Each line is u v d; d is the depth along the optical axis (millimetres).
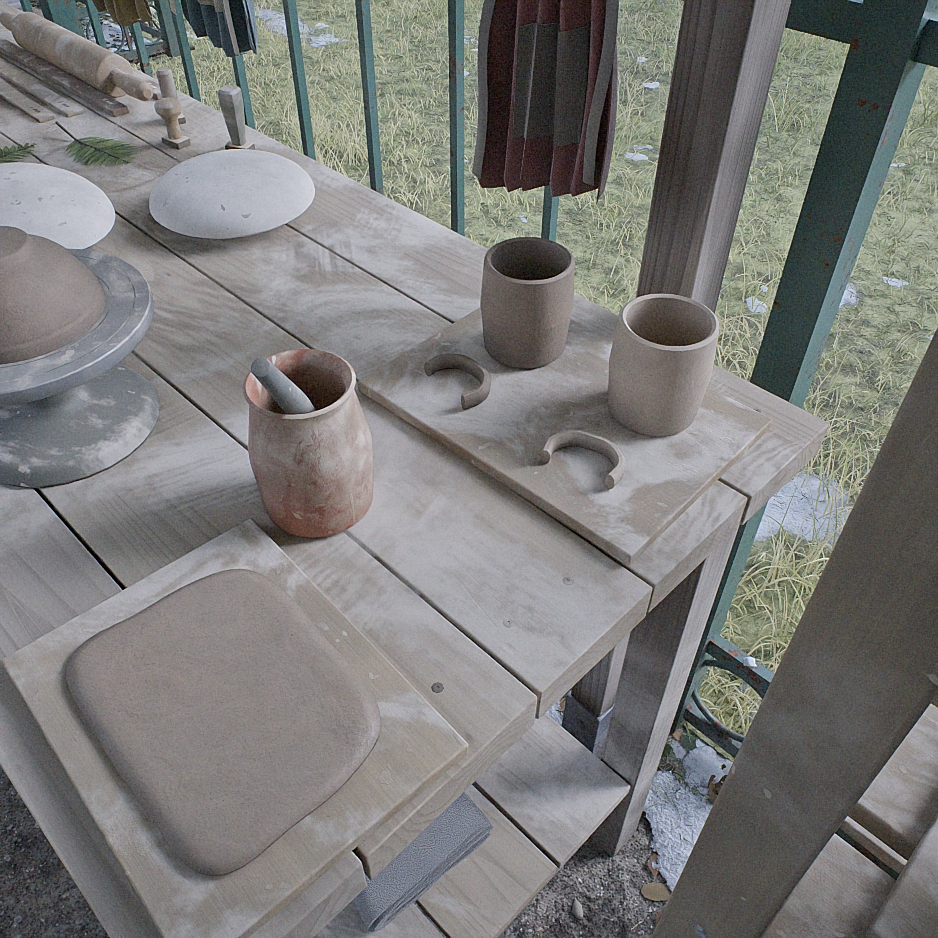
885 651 233
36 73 1329
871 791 423
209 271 917
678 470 682
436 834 1048
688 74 673
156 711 520
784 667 267
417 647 577
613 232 2608
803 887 390
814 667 257
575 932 1241
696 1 639
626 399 691
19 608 600
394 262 931
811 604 245
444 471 698
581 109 716
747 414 731
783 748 288
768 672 1245
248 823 471
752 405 759
